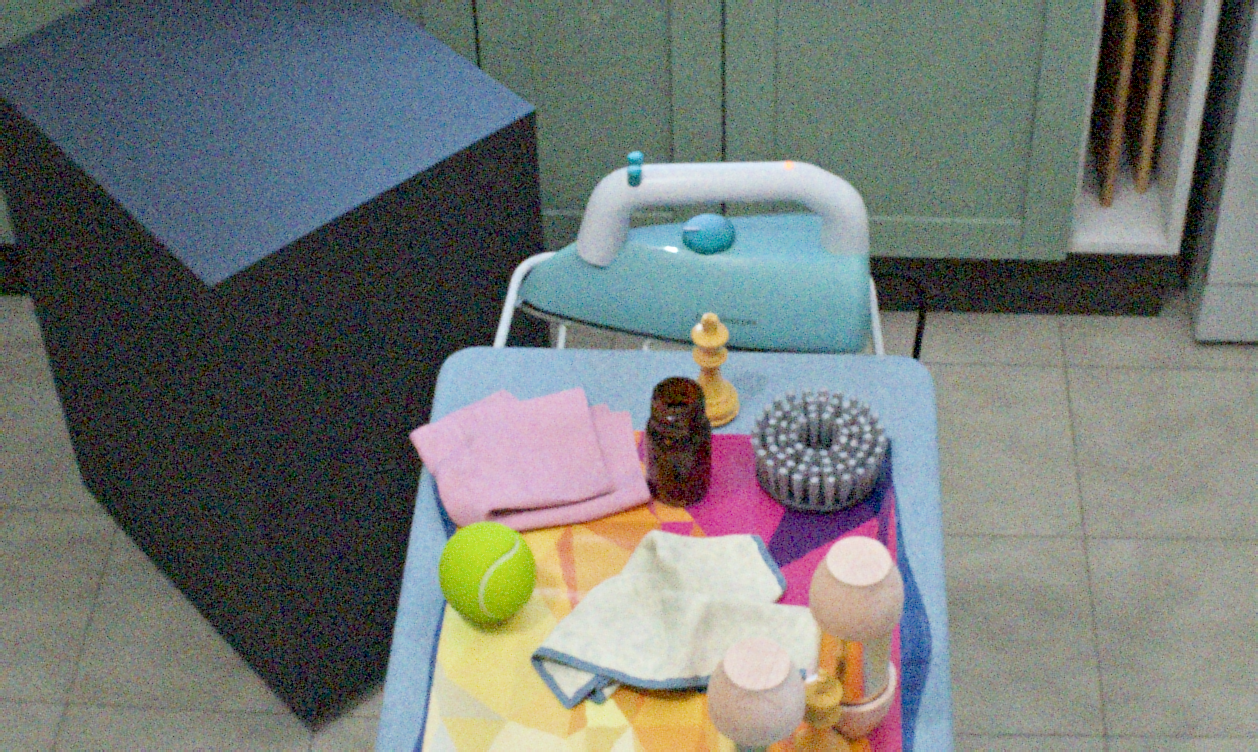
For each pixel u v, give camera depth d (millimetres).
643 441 1624
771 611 1472
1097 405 2887
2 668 2609
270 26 2334
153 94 2253
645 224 2863
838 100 2720
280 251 2073
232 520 2321
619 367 1682
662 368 1680
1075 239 2870
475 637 1493
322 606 2397
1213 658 2577
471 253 2264
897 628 1490
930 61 2672
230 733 2535
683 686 1434
